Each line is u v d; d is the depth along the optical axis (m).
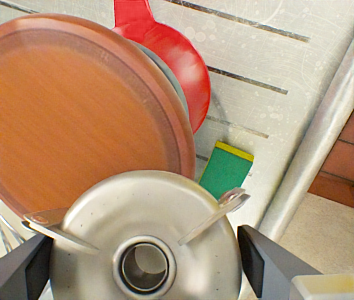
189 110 0.357
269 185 0.472
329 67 0.378
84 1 0.418
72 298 0.127
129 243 0.131
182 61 0.361
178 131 0.235
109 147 0.258
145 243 0.133
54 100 0.251
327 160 1.331
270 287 0.115
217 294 0.123
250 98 0.420
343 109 0.363
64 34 0.224
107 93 0.236
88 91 0.240
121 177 0.130
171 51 0.355
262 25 0.375
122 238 0.133
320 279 0.094
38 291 0.120
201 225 0.119
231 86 0.419
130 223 0.132
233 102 0.428
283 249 0.123
